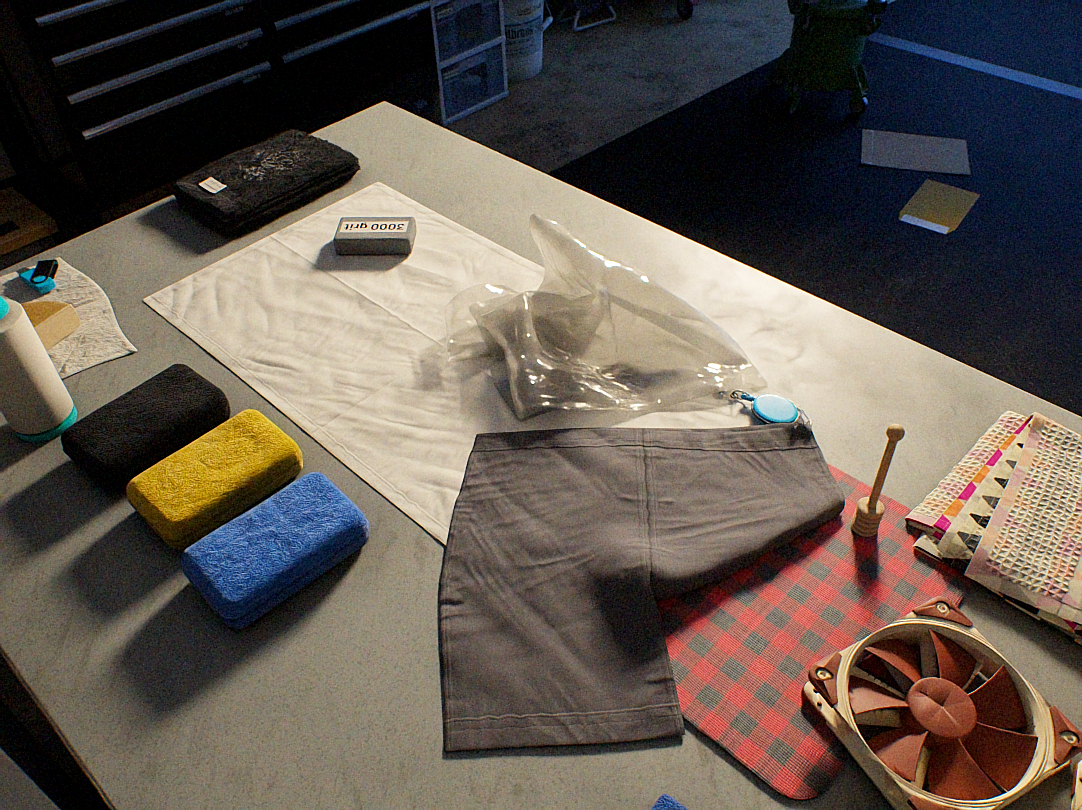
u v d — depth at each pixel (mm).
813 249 2506
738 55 3464
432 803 560
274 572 648
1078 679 609
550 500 729
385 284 954
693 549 675
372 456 774
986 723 575
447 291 942
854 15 2843
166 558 702
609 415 802
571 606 656
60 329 893
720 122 3063
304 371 856
